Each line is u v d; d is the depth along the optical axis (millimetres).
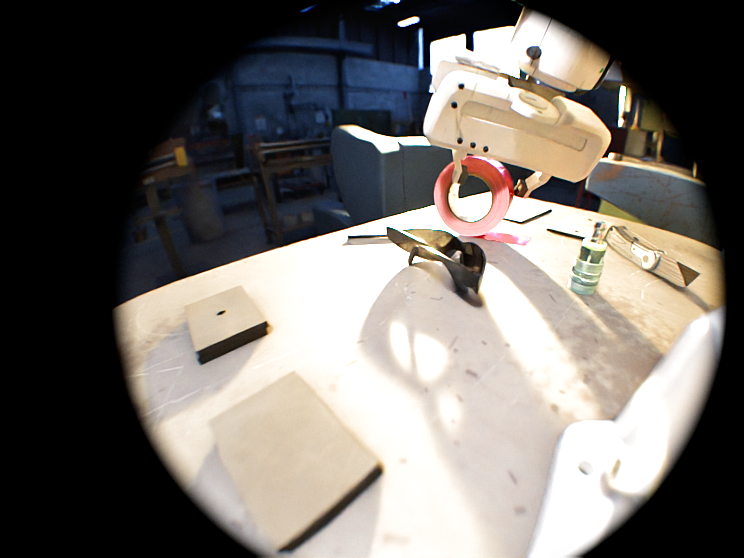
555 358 175
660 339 186
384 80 14027
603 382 156
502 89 226
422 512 101
